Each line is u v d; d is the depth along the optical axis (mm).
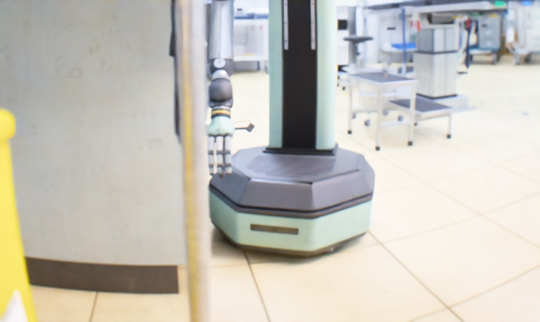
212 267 1092
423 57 3077
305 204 1096
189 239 508
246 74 6052
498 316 628
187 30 521
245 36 6655
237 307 880
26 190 921
